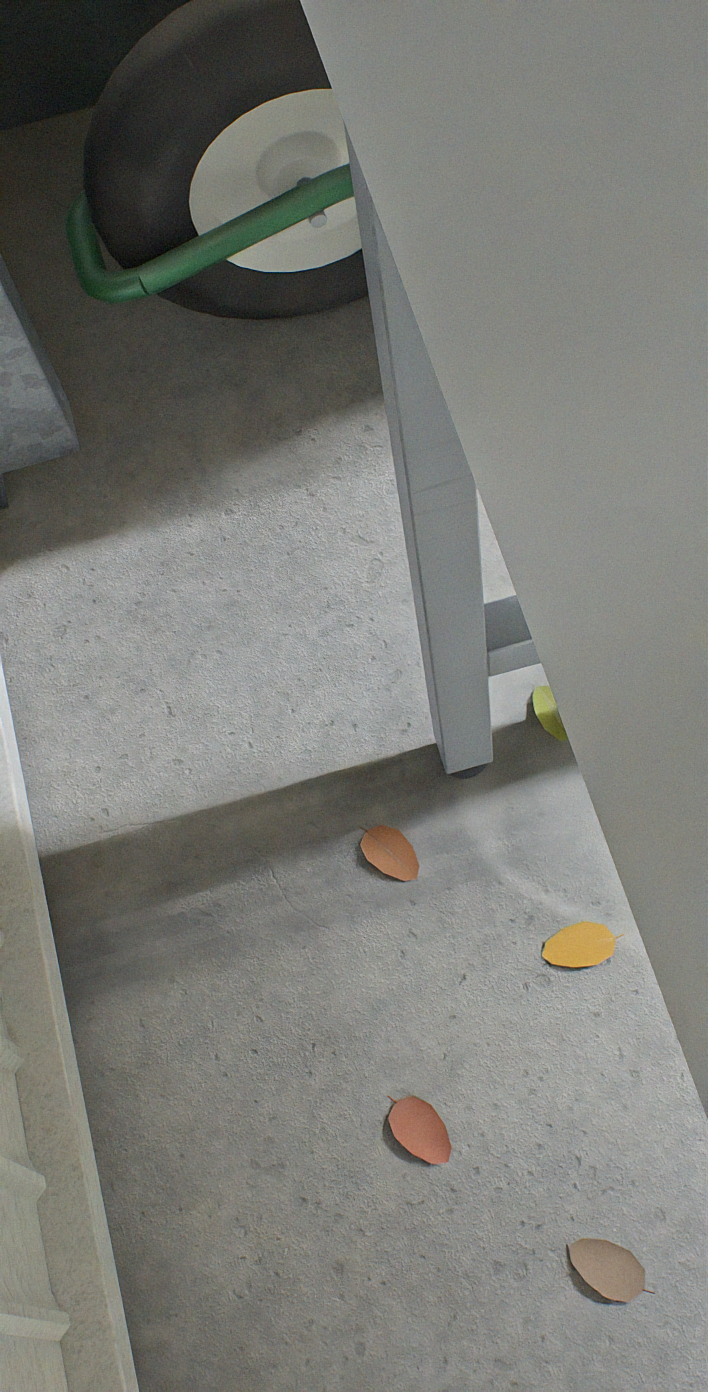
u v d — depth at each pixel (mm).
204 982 1191
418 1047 1153
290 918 1209
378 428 1421
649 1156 1101
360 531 1371
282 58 1181
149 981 1196
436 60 313
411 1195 1104
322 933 1201
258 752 1279
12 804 1214
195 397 1458
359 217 696
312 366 1462
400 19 343
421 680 1296
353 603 1337
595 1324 1054
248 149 1293
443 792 1247
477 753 1208
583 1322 1055
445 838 1228
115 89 1202
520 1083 1134
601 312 236
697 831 273
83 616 1356
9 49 1563
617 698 314
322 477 1402
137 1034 1177
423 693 1290
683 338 197
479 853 1220
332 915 1207
